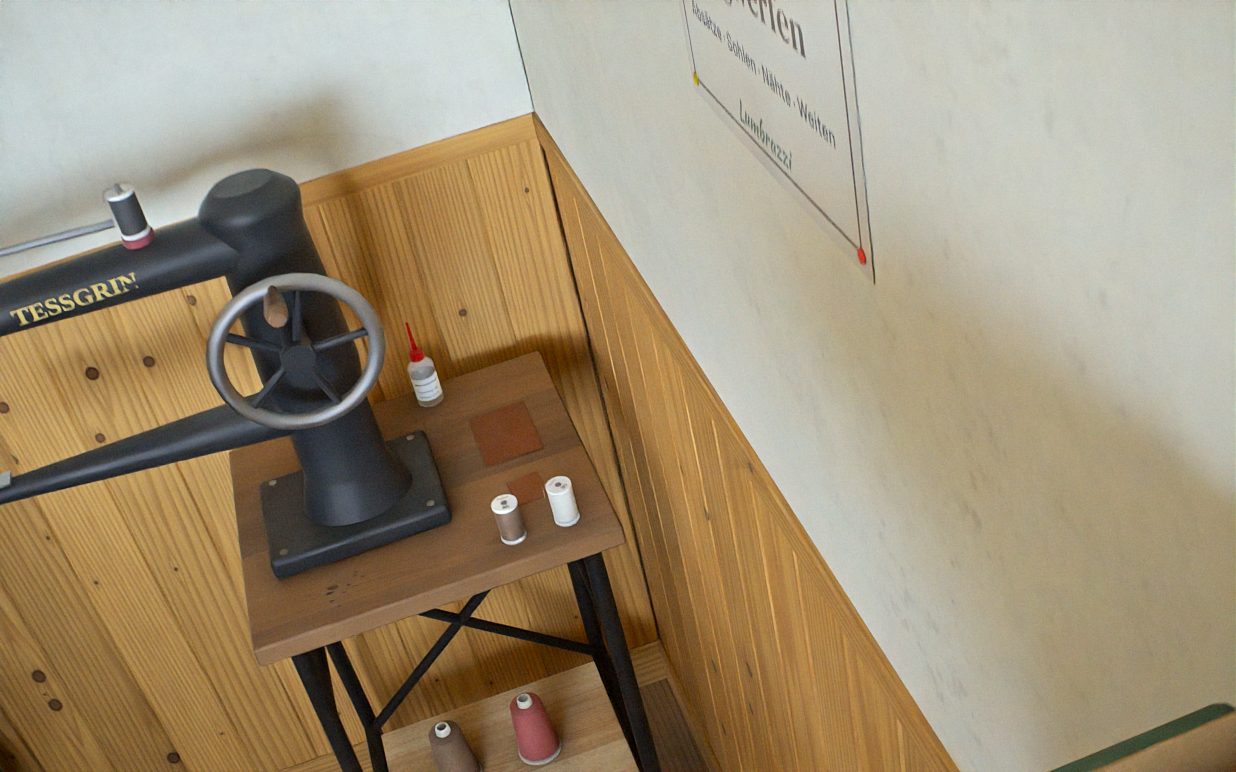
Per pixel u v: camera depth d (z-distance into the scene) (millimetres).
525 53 1754
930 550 826
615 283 1648
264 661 1588
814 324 912
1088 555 611
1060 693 694
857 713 1145
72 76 1637
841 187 769
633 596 2333
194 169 1742
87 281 1454
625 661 1822
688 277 1243
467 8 1735
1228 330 450
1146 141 461
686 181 1132
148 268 1462
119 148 1700
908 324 742
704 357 1287
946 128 615
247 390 1926
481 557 1634
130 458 1586
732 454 1305
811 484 1053
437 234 1886
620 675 1833
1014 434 650
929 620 872
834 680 1189
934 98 617
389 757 2088
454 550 1653
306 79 1724
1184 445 501
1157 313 490
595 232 1671
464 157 1832
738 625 1579
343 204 1825
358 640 2215
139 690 2144
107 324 1815
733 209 1017
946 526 785
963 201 623
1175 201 456
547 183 1894
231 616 2120
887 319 772
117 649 2093
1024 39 520
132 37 1635
